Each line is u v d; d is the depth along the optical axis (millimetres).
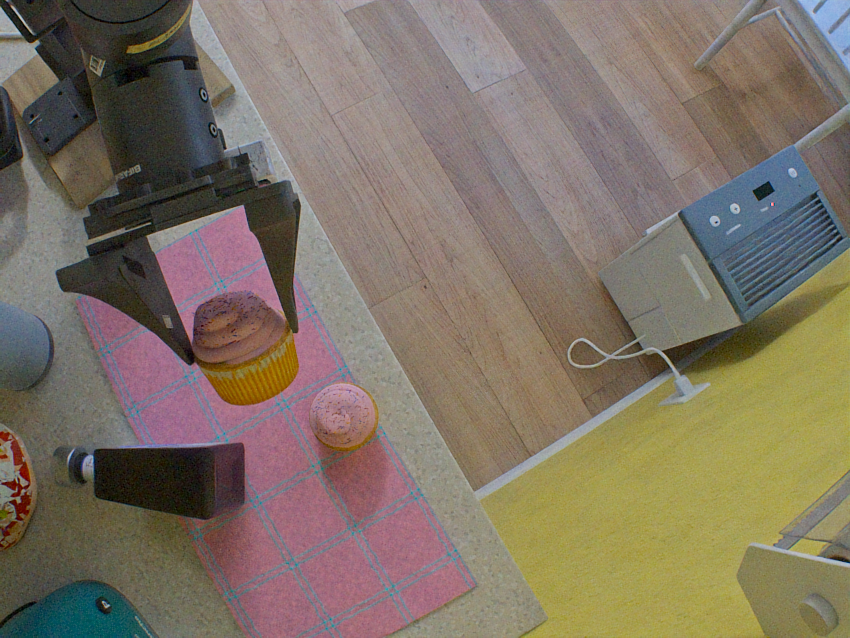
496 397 1540
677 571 528
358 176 1606
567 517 898
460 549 592
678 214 1136
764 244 1150
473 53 1699
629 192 1663
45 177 620
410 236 1590
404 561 582
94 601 494
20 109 616
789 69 1800
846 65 1290
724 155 1714
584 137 1681
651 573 557
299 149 1607
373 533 585
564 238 1624
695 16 1798
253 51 1647
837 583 251
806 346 974
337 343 617
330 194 1592
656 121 1712
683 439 928
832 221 1154
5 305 509
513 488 1327
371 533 585
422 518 591
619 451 1101
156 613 555
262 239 296
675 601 477
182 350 354
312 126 1621
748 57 1790
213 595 564
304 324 614
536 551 825
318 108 1631
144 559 563
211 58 660
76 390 586
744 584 352
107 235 616
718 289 1134
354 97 1645
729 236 1122
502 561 593
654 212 1660
